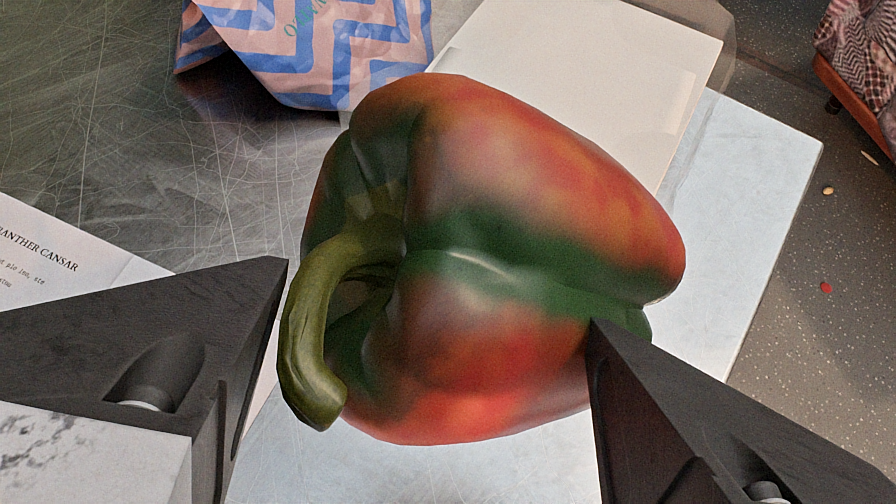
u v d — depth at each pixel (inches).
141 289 3.83
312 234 6.14
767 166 16.16
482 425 4.98
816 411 50.97
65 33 17.53
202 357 3.26
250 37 14.58
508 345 4.72
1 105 16.09
